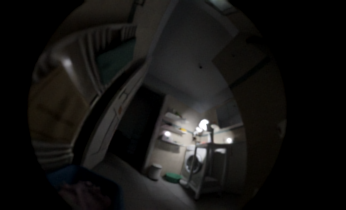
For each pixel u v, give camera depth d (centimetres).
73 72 19.1
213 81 165.5
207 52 111.3
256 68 19.8
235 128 100.9
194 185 58.6
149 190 55.4
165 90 213.3
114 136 208.1
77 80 24.2
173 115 161.6
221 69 66.7
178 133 168.2
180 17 66.4
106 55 25.5
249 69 27.5
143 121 311.1
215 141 138.2
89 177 21.0
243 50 29.7
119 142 208.9
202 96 227.5
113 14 14.3
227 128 115.7
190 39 102.3
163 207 28.6
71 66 16.1
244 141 53.6
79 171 18.7
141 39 64.8
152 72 211.5
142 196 40.7
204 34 80.7
